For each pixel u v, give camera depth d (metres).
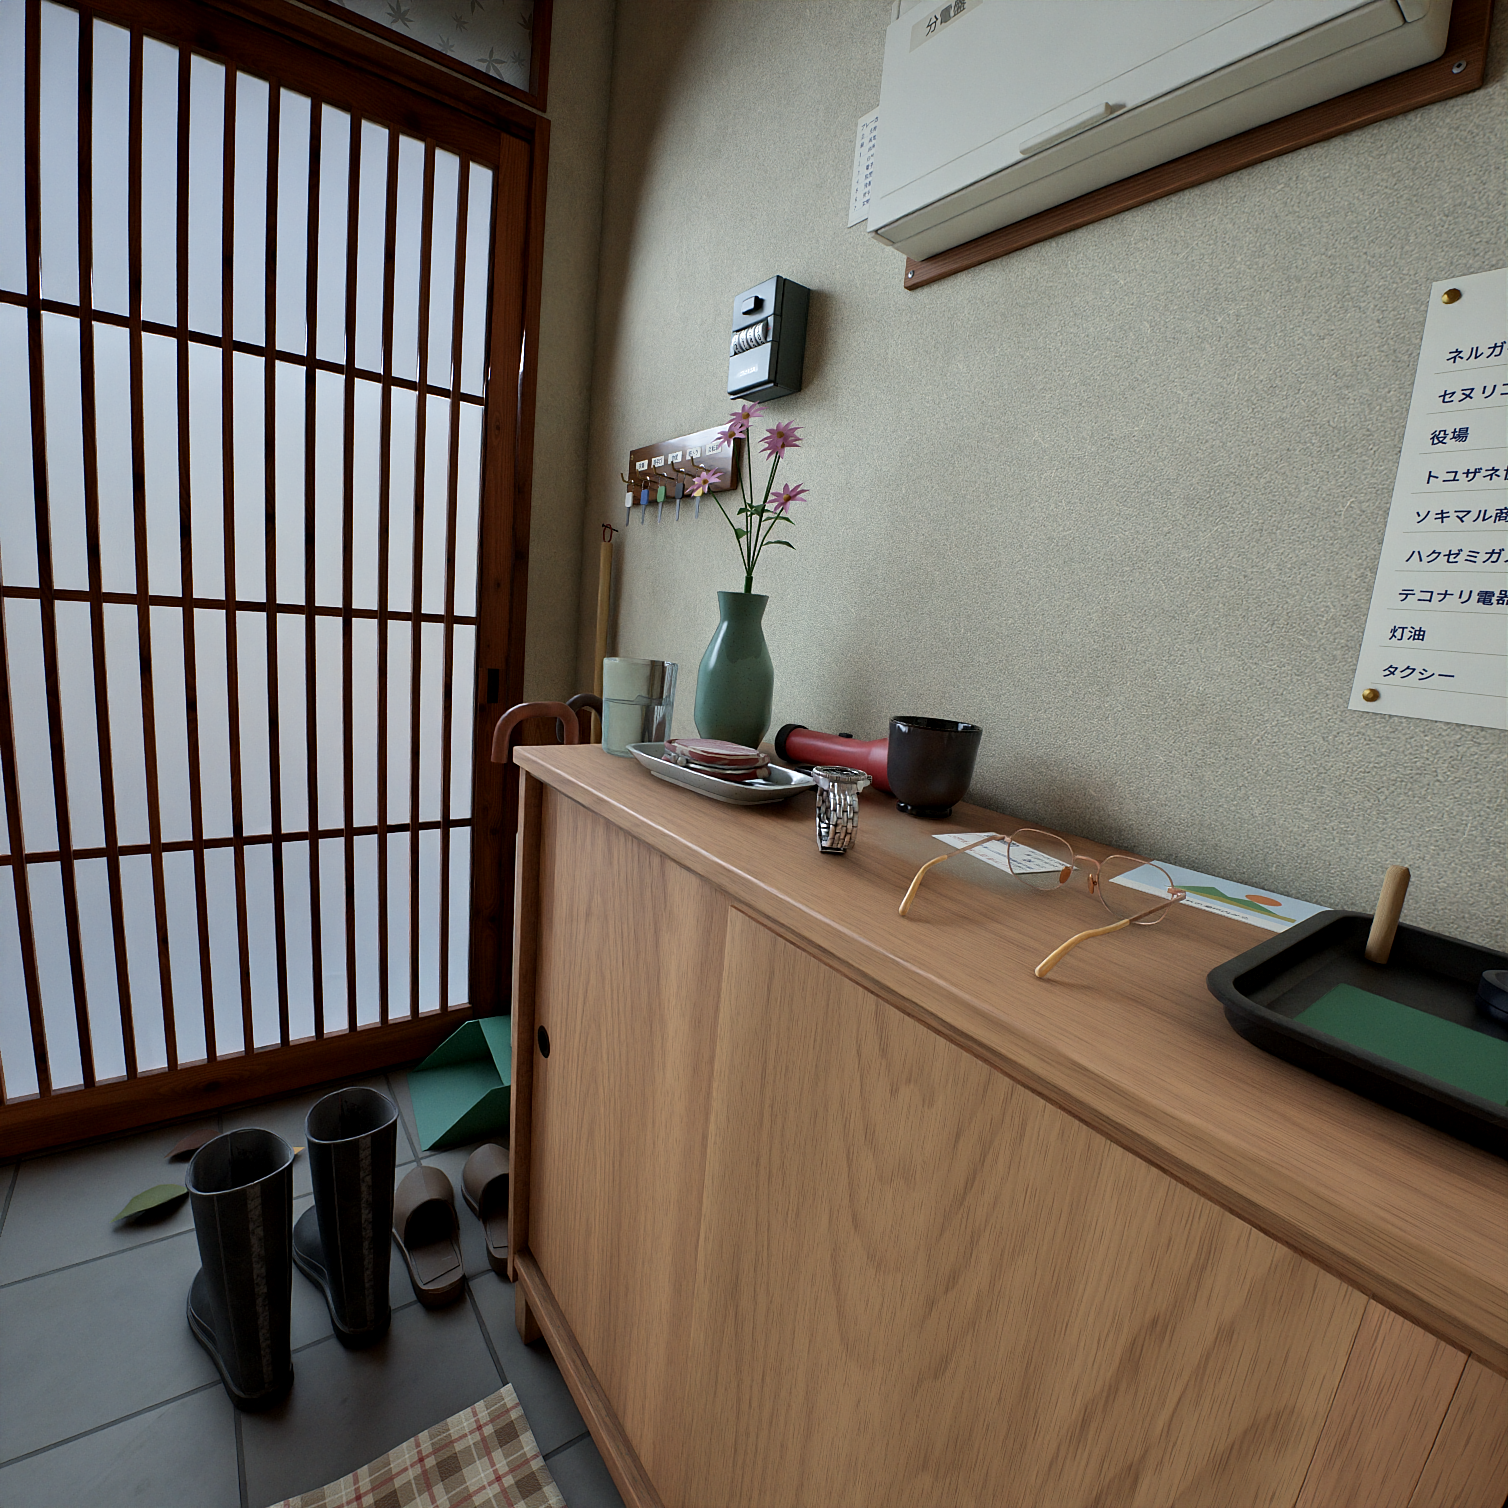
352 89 1.205
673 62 1.244
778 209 1.033
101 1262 1.047
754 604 0.924
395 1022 1.574
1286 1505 0.262
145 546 1.173
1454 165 0.465
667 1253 0.680
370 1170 0.932
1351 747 0.531
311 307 1.239
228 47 1.099
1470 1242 0.220
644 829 0.622
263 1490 0.794
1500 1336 0.204
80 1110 1.261
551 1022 0.894
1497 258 0.452
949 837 0.644
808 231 0.984
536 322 1.443
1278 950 0.392
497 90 1.319
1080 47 0.572
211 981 1.351
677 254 1.252
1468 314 0.465
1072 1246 0.334
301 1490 0.800
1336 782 0.539
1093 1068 0.309
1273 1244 0.267
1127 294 0.648
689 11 1.199
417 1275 1.063
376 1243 0.959
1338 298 0.523
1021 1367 0.357
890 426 0.882
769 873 0.514
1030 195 0.670
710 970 0.602
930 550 0.841
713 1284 0.588
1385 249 0.499
